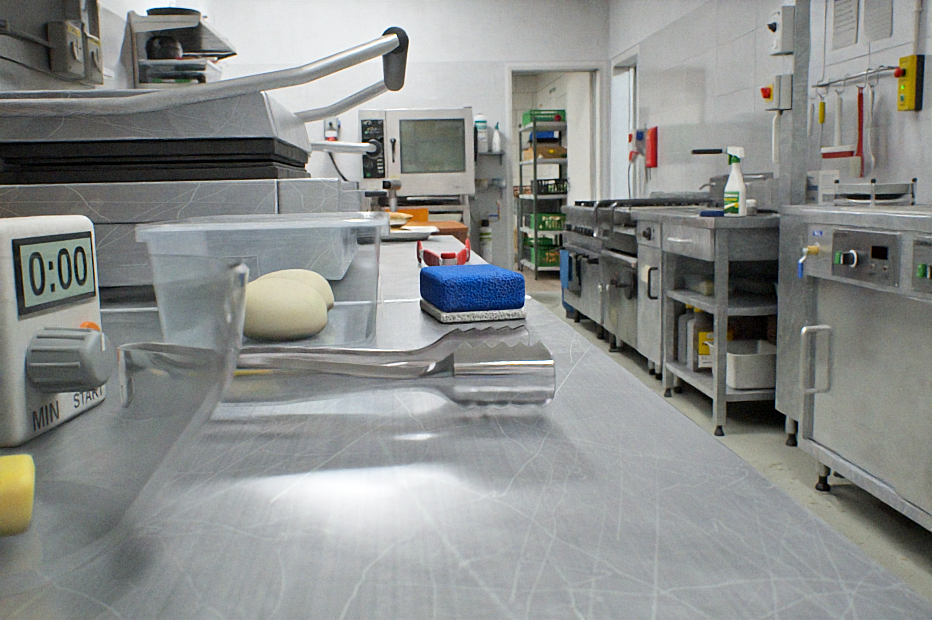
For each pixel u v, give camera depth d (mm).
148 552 247
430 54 8071
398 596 217
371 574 230
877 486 2484
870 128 3781
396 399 421
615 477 302
